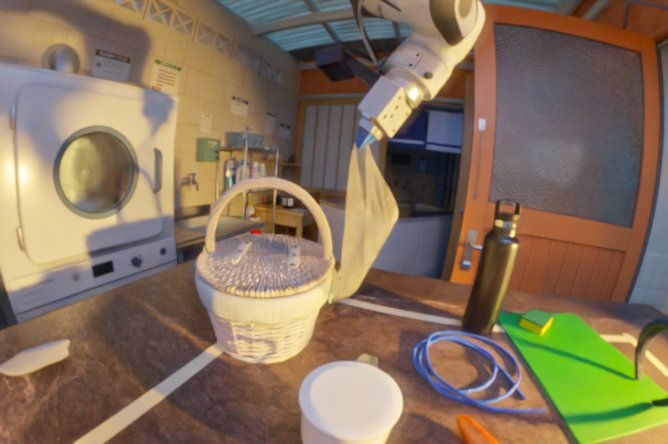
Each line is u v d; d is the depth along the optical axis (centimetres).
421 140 250.1
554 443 16.1
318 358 35.6
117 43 84.6
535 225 75.4
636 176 54.3
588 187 64.8
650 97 45.1
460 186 149.8
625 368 23.0
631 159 54.5
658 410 12.8
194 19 123.4
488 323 39.7
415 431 22.2
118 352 27.0
